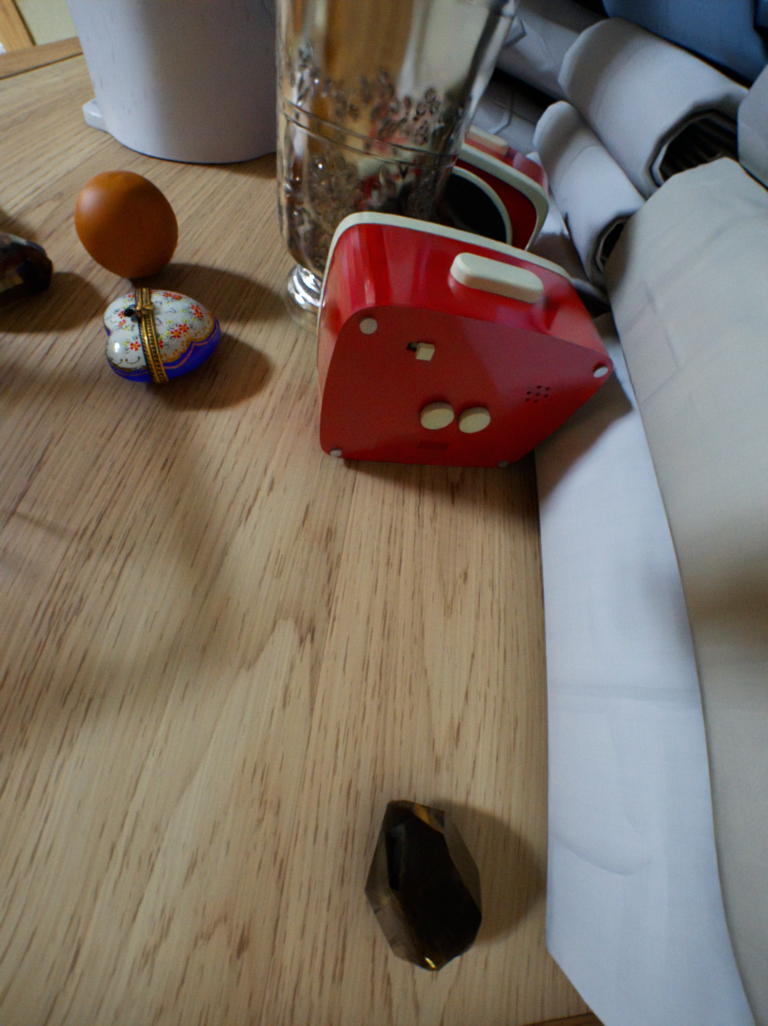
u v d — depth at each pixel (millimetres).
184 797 106
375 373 121
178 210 218
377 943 101
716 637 78
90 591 122
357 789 121
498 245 127
